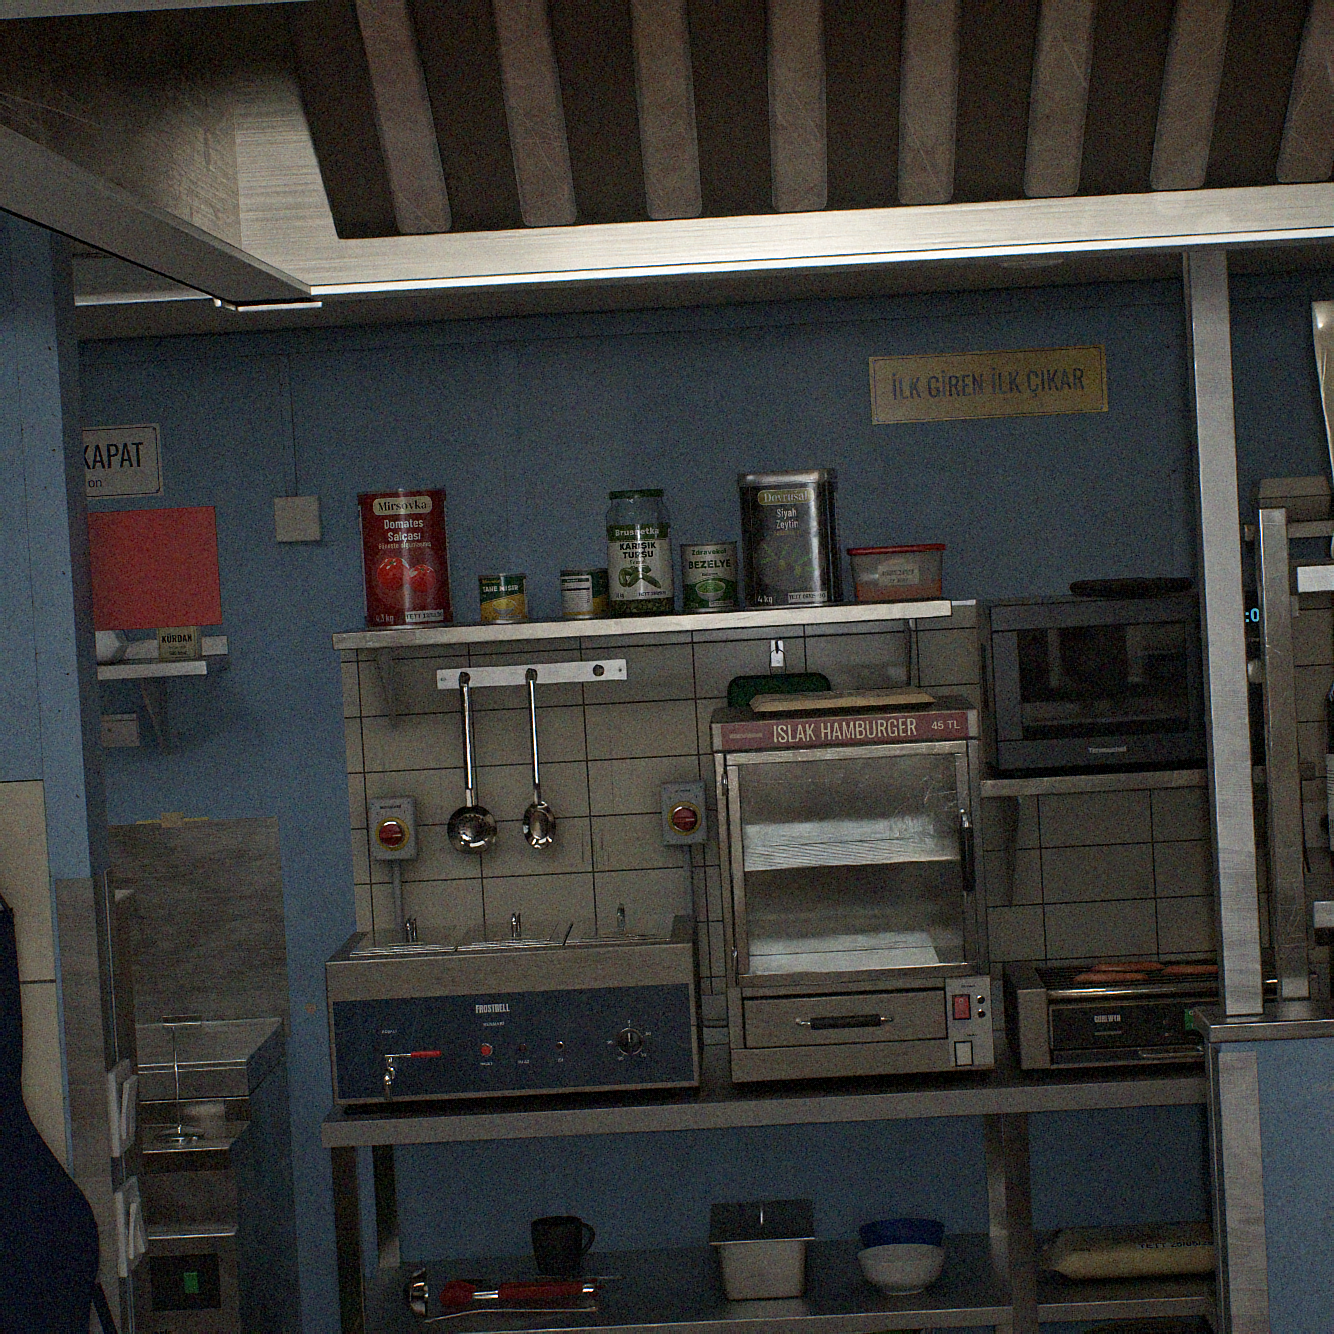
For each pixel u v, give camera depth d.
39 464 3.401
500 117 1.097
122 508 6.211
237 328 6.108
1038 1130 6.217
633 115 1.099
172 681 6.222
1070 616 5.763
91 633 3.489
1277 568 3.501
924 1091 5.586
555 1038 5.637
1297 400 6.152
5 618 3.409
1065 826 6.188
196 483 6.206
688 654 6.192
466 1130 5.597
